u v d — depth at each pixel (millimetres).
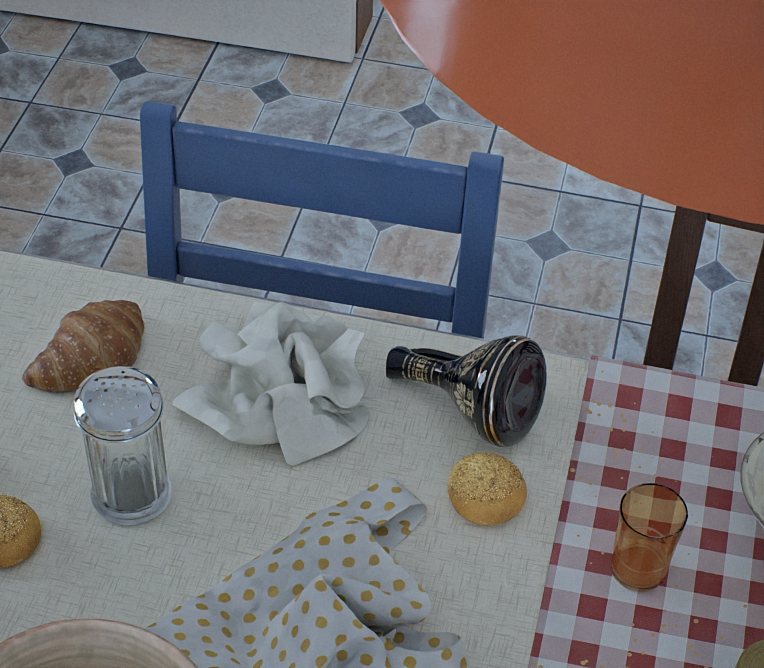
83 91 3080
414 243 2801
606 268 2769
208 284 2719
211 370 1574
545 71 611
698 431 1530
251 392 1531
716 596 1399
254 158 1627
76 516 1446
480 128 3026
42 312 1624
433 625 1375
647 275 2760
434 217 1632
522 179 2927
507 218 2852
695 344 2648
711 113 583
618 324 2676
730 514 1463
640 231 2837
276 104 3062
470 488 1440
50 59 3151
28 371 1542
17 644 1194
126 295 1643
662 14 578
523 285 2735
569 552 1429
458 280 1666
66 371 1529
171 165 1652
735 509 1467
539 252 2793
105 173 2912
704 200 602
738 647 1362
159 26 3185
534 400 1511
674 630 1373
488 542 1438
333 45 3120
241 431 1484
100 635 1207
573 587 1403
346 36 3097
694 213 1624
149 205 1690
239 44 3172
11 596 1383
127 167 2925
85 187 2885
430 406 1549
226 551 1424
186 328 1613
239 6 3103
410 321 2669
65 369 1529
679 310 1704
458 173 1584
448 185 1597
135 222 2822
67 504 1455
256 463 1495
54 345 1541
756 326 1700
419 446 1514
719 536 1445
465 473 1450
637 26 584
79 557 1414
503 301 2707
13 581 1394
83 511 1450
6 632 1357
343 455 1504
